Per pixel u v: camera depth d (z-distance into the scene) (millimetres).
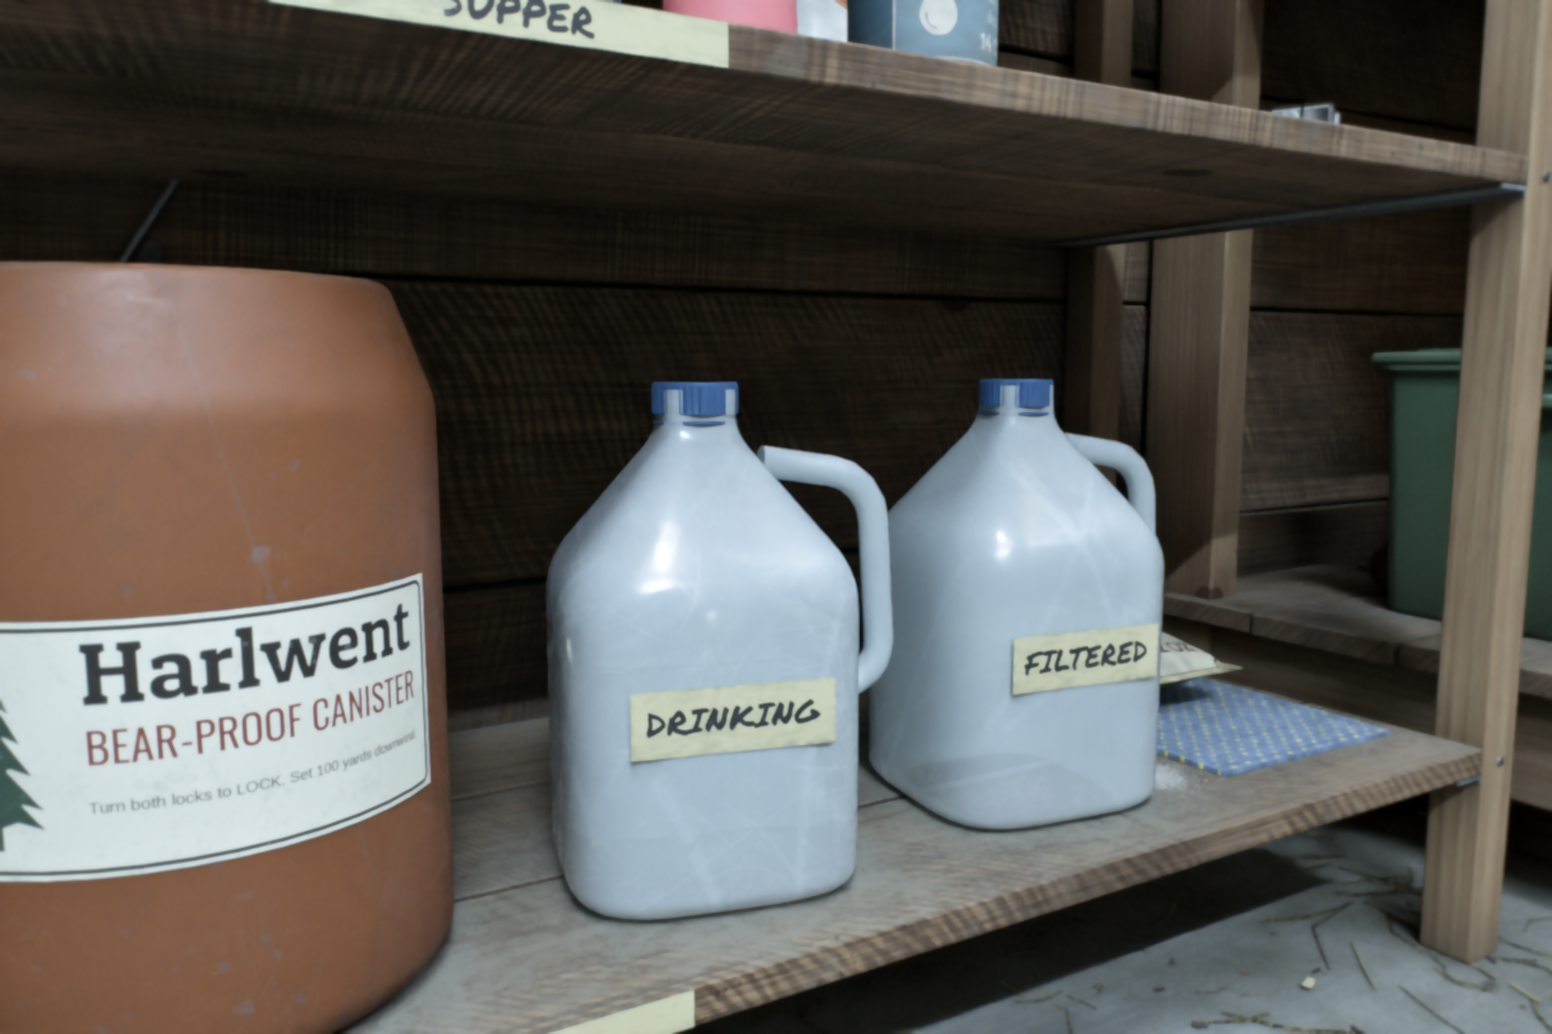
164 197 735
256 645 422
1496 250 794
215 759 418
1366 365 1398
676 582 548
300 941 444
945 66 525
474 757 810
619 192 797
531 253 866
